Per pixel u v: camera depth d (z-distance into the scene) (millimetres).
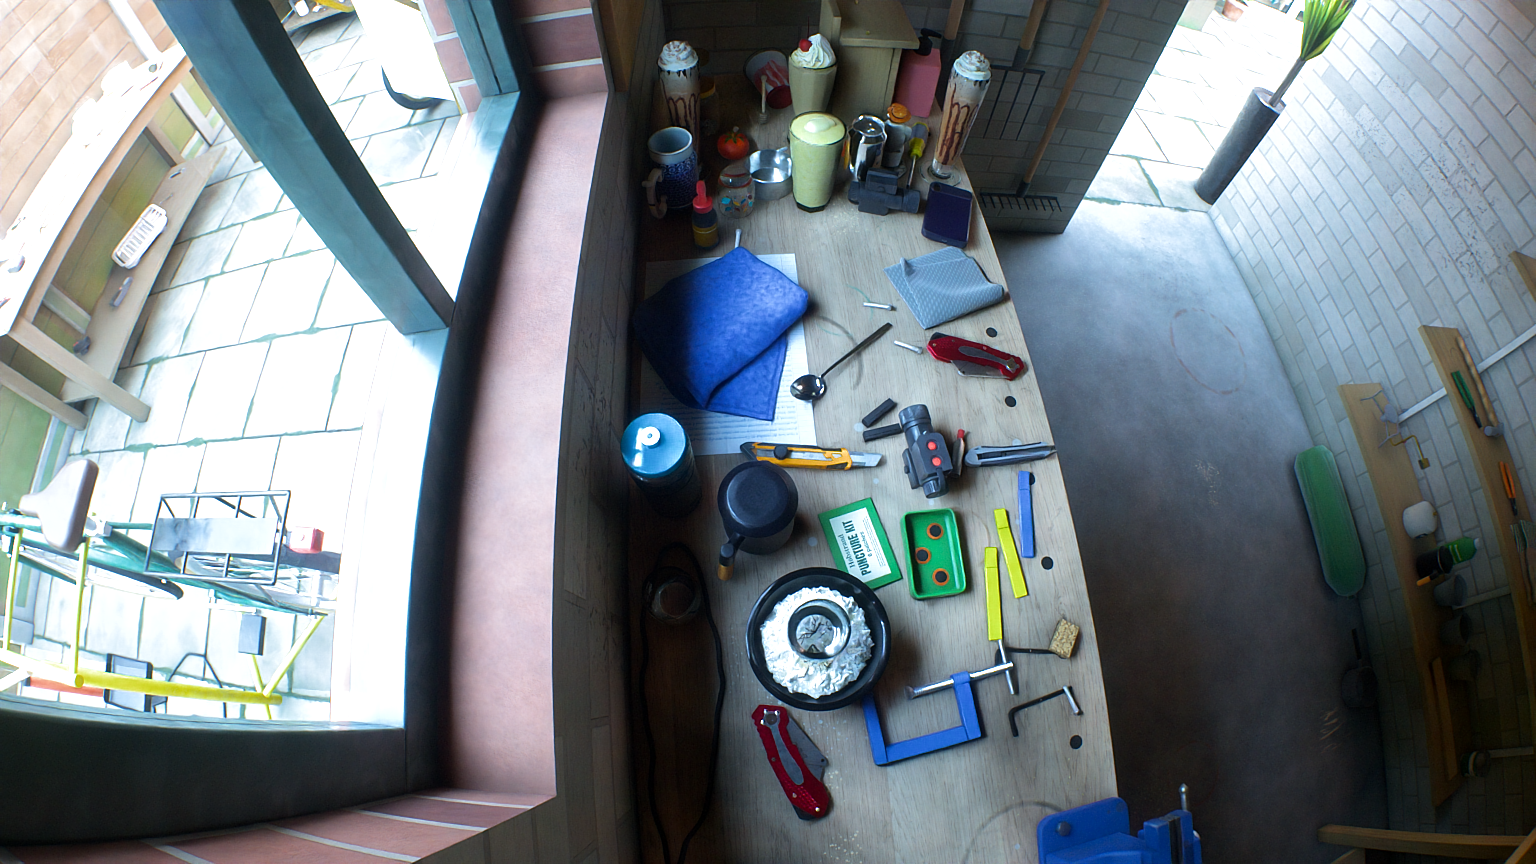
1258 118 1847
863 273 914
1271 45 3418
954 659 680
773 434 794
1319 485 1609
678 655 673
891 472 778
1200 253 2184
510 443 488
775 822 595
